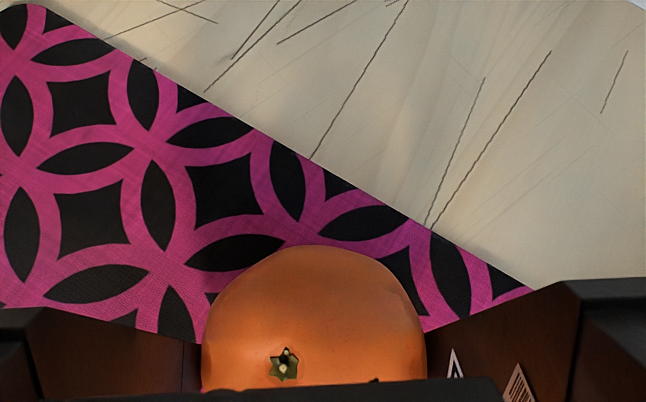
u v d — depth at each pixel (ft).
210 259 0.576
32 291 0.558
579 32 0.713
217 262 0.575
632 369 0.165
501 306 0.273
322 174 0.614
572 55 0.699
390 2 0.722
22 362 0.185
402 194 0.623
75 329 0.224
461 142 0.649
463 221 0.613
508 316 0.264
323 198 0.604
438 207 0.619
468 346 0.336
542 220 0.616
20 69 0.653
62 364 0.212
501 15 0.720
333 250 0.460
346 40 0.698
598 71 0.692
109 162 0.613
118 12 0.704
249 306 0.415
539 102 0.673
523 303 0.244
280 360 0.401
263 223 0.592
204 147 0.623
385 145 0.645
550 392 0.220
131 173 0.609
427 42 0.701
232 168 0.614
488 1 0.727
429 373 0.456
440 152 0.644
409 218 0.598
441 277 0.575
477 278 0.576
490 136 0.653
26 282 0.561
